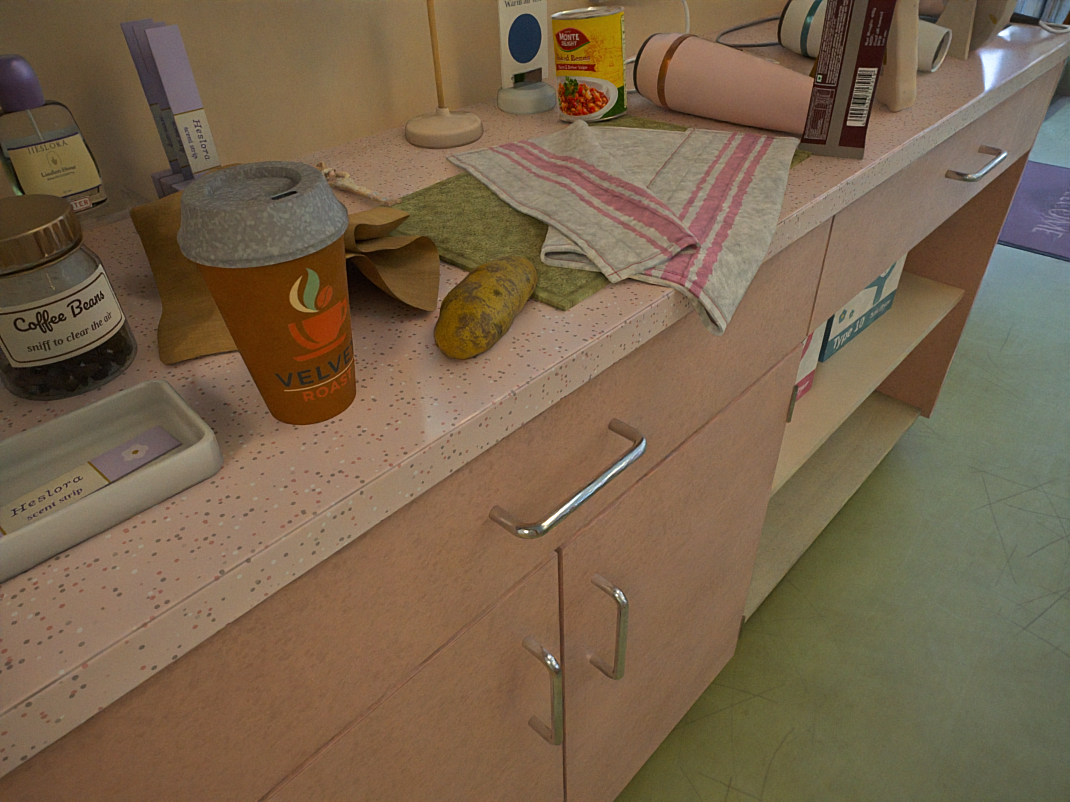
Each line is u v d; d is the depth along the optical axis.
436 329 0.419
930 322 1.300
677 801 1.031
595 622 0.662
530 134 0.767
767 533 1.297
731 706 1.142
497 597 0.513
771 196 0.588
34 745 0.273
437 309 0.478
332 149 0.748
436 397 0.401
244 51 0.653
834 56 0.632
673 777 1.057
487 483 0.447
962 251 1.362
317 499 0.340
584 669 0.689
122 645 0.283
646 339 0.489
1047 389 1.764
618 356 0.471
